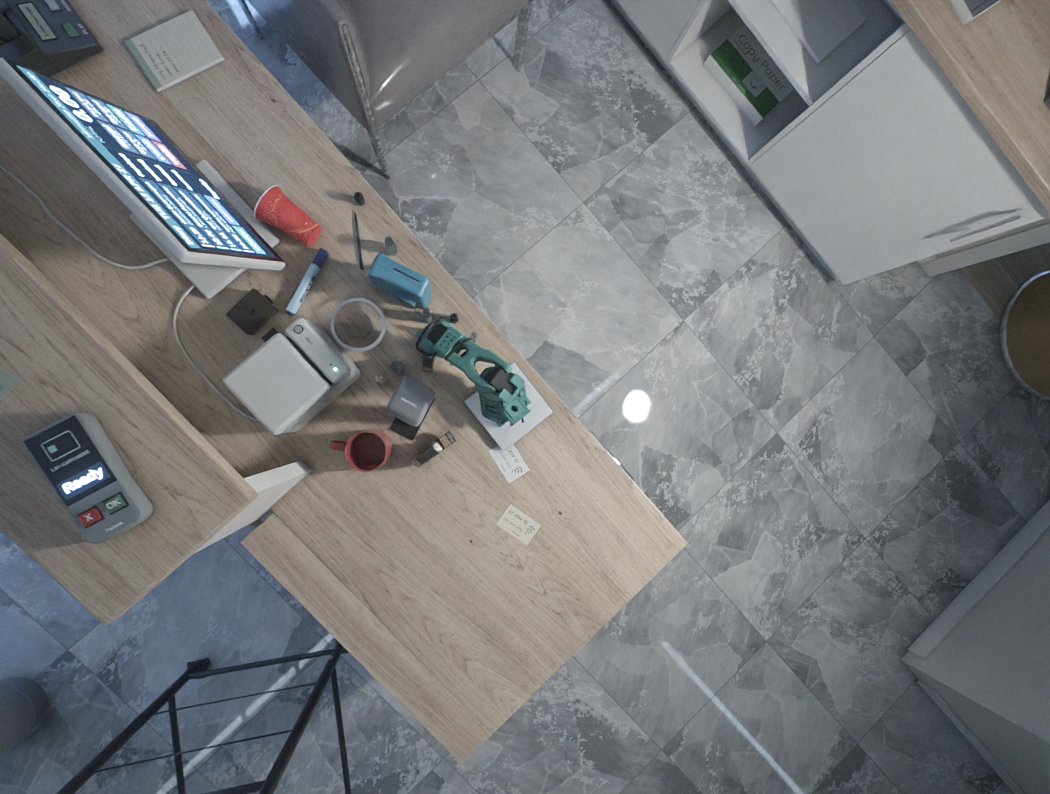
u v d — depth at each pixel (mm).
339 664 1748
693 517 1917
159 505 678
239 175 1011
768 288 1958
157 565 678
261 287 1016
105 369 669
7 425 655
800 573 1976
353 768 1754
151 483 677
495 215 1819
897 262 1645
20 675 1621
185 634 1683
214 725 1695
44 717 1623
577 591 1101
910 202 1473
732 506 1938
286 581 1022
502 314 1823
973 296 2078
